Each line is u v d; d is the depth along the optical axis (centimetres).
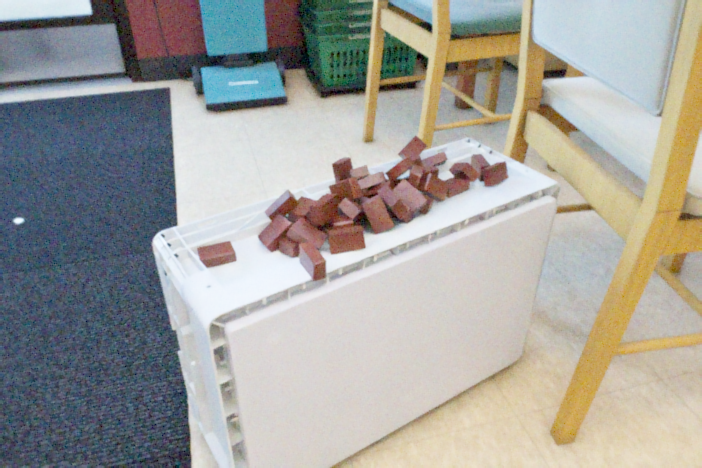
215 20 212.8
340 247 73.4
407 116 214.1
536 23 92.5
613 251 141.7
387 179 86.8
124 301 125.6
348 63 225.9
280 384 74.0
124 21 232.2
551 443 95.9
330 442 86.8
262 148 191.5
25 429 97.8
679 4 60.5
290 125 207.4
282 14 247.2
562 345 114.9
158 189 167.2
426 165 92.4
